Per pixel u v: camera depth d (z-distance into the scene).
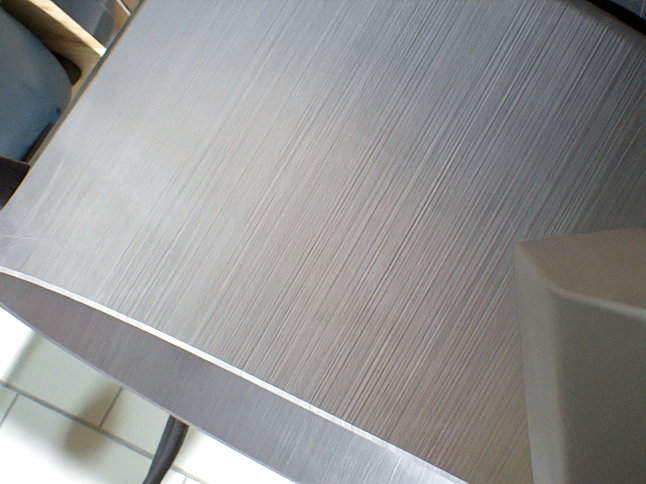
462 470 0.186
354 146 0.206
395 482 0.339
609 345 0.094
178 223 0.207
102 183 0.219
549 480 0.119
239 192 0.206
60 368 0.749
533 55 0.210
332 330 0.195
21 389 0.759
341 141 0.206
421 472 0.338
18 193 0.239
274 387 0.192
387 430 0.188
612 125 0.210
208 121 0.215
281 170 0.206
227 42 0.222
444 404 0.190
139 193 0.213
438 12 0.213
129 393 0.708
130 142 0.221
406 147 0.205
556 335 0.102
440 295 0.196
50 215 0.223
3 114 0.576
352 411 0.190
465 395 0.190
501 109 0.207
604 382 0.096
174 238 0.206
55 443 0.721
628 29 0.216
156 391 0.332
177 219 0.207
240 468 0.640
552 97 0.209
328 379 0.192
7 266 0.222
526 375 0.129
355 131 0.207
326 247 0.200
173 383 0.335
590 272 0.104
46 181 0.231
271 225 0.202
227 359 0.195
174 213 0.208
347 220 0.201
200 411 0.338
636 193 0.208
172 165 0.213
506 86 0.209
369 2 0.216
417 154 0.204
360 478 0.341
